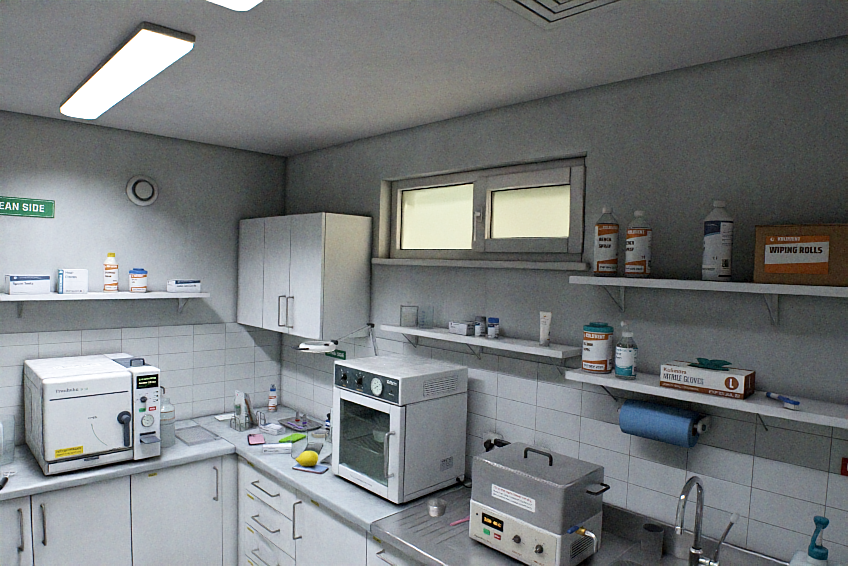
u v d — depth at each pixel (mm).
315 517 2296
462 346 2496
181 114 2584
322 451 2747
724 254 1582
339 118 2608
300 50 1767
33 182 2616
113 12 1490
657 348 1858
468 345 2350
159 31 1578
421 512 2094
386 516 2051
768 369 1611
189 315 3200
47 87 2169
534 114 2216
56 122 2672
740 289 1491
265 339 3547
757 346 1634
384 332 2886
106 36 1658
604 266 1869
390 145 2853
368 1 1419
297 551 2402
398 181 2920
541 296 2195
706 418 1694
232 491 2799
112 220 2883
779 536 1573
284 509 2479
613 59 1753
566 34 1580
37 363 2526
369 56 1808
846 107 1462
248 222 3299
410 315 2649
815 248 1367
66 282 2615
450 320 2549
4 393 2559
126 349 2954
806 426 1530
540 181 2259
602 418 1996
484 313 2405
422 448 2194
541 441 2184
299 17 1522
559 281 2136
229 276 3364
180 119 2678
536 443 2201
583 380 1839
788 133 1569
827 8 1318
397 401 2108
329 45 1721
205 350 3269
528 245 2303
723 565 1675
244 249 3336
